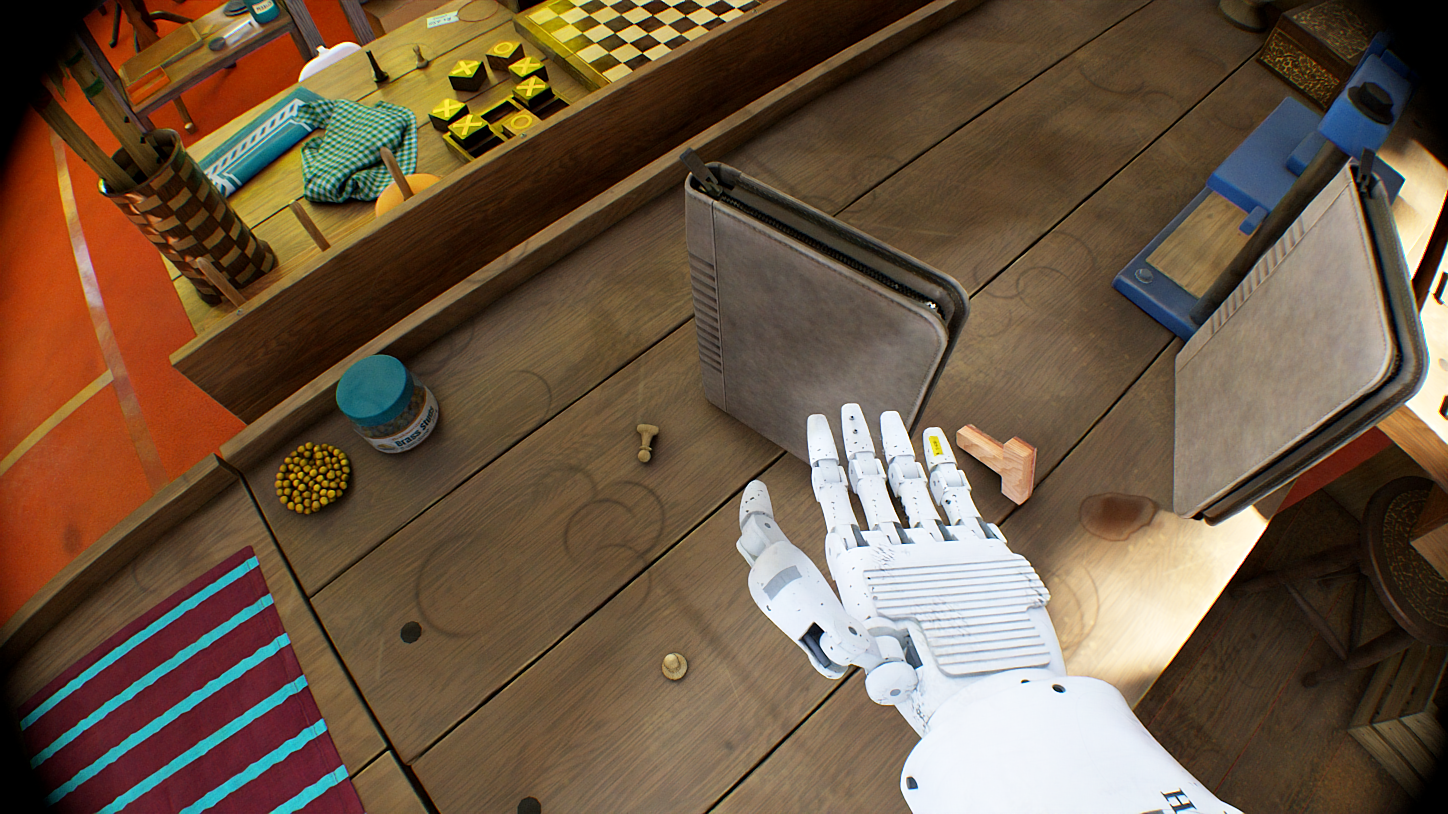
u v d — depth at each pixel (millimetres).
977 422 586
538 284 669
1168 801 152
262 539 553
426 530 554
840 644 226
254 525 559
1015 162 733
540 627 516
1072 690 190
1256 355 469
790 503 557
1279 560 1317
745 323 458
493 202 721
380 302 706
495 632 515
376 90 910
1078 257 669
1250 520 537
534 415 601
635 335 638
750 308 439
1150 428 579
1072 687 192
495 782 466
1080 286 652
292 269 737
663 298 657
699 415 597
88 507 1442
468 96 890
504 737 480
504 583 532
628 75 740
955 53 827
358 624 519
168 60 1653
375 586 533
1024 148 743
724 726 480
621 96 739
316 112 864
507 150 689
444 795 462
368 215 770
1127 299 644
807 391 476
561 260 682
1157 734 1179
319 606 526
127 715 482
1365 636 1233
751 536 258
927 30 839
